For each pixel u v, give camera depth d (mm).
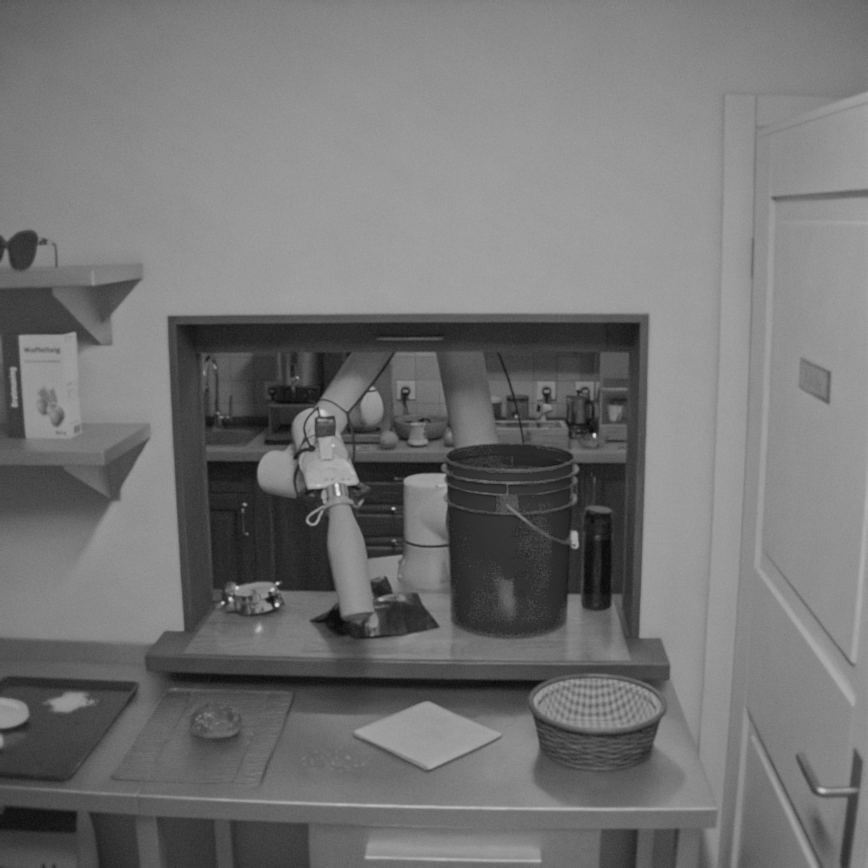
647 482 2344
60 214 2305
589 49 2181
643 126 2204
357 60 2211
